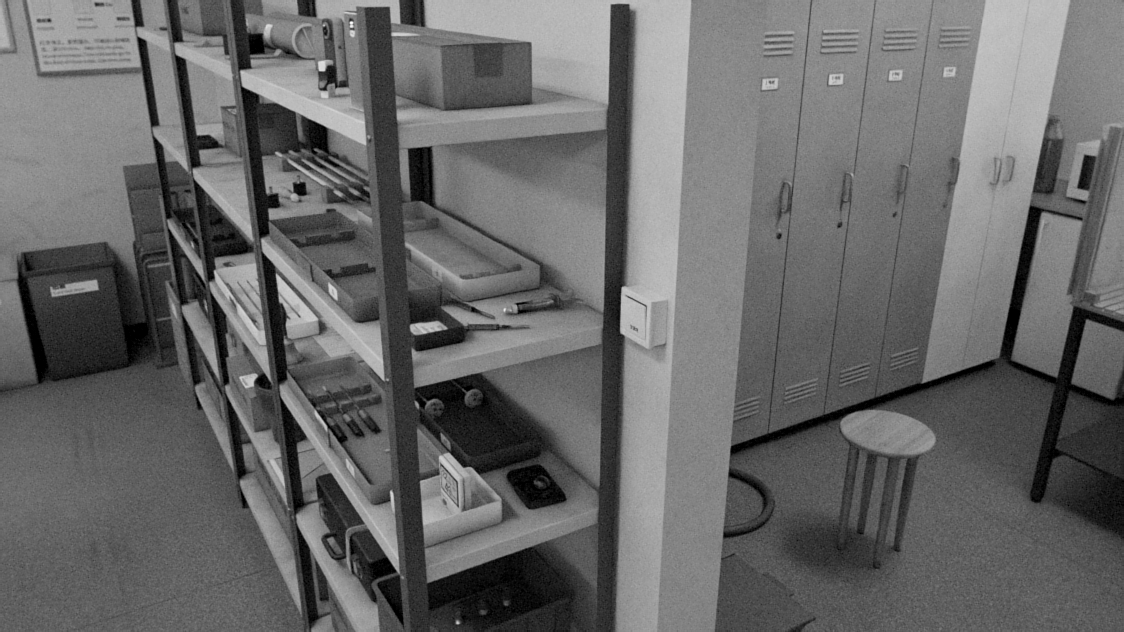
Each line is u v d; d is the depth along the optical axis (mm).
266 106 3070
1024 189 4074
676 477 1587
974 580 2883
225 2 1897
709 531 1685
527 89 1445
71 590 2787
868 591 2829
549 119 1375
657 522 1623
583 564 1915
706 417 1578
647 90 1406
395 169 1264
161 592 2785
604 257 1610
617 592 1806
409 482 1449
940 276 3940
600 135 1546
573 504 1715
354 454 1874
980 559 2988
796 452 3651
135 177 4334
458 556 1560
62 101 4174
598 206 1595
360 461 1848
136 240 4429
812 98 3178
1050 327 4230
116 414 3895
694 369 1523
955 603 2776
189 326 3838
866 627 2671
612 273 1533
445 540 1597
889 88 3375
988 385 4267
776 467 3538
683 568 1680
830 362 3721
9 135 4104
